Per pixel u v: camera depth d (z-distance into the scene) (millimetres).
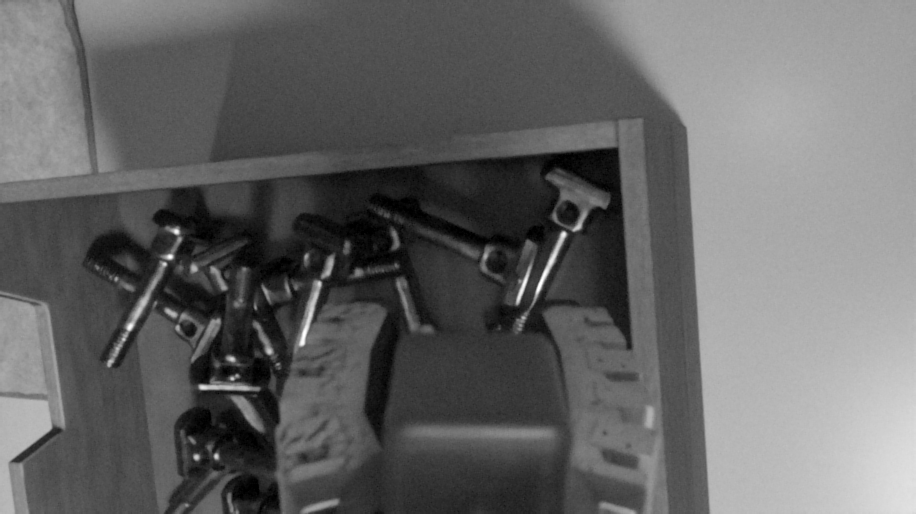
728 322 336
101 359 319
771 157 322
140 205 354
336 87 392
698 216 335
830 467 328
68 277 331
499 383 97
